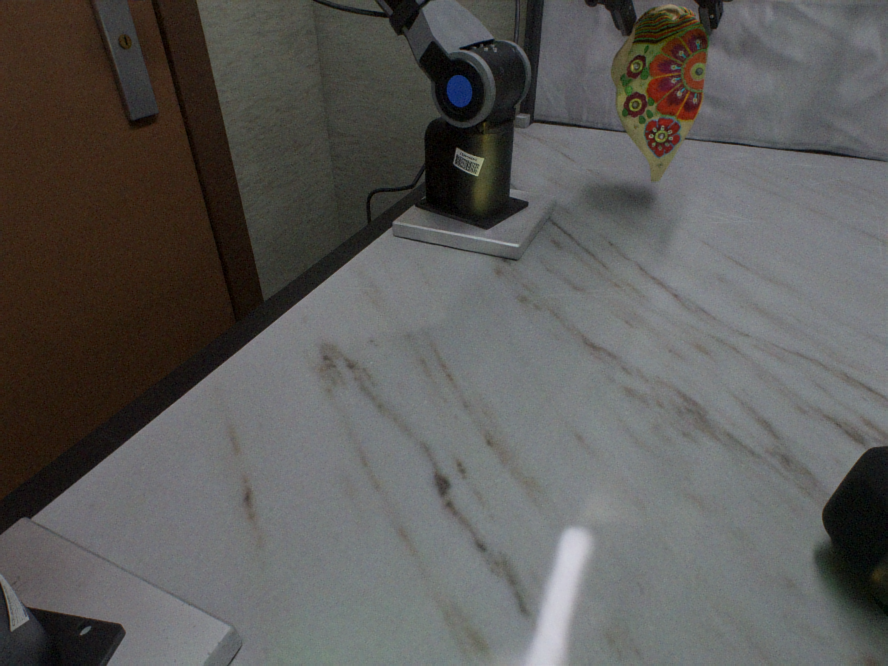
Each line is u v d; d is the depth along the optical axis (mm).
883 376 388
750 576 267
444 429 347
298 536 286
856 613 252
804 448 333
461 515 296
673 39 503
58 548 262
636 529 288
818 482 313
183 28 790
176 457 329
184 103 822
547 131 879
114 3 692
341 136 1180
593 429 347
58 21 648
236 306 1027
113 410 841
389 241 563
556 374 391
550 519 293
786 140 795
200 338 972
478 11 943
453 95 495
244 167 986
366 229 593
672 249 546
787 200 646
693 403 366
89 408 802
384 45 1038
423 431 346
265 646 241
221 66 889
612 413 358
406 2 490
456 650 240
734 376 388
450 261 527
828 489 309
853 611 253
